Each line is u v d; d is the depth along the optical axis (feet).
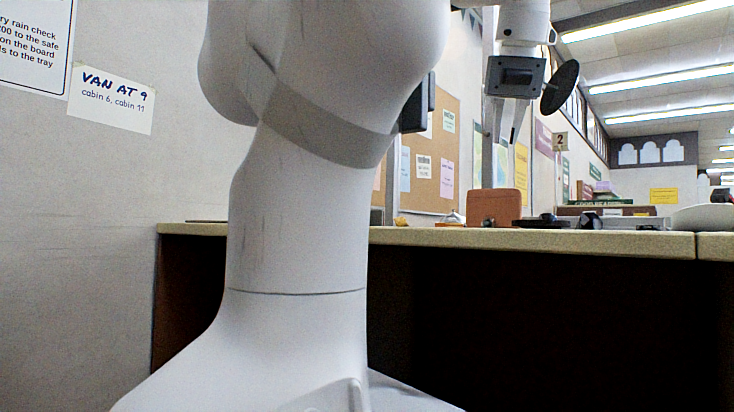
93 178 3.762
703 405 2.795
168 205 4.323
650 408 2.965
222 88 1.127
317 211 0.908
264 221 0.903
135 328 4.035
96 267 3.770
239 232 0.936
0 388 3.217
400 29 0.791
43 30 3.477
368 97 0.871
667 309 2.947
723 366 2.407
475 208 2.804
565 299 3.345
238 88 1.084
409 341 4.046
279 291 0.889
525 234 2.007
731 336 2.073
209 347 0.888
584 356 3.236
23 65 3.365
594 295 3.224
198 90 4.623
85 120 3.718
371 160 0.968
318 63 0.832
